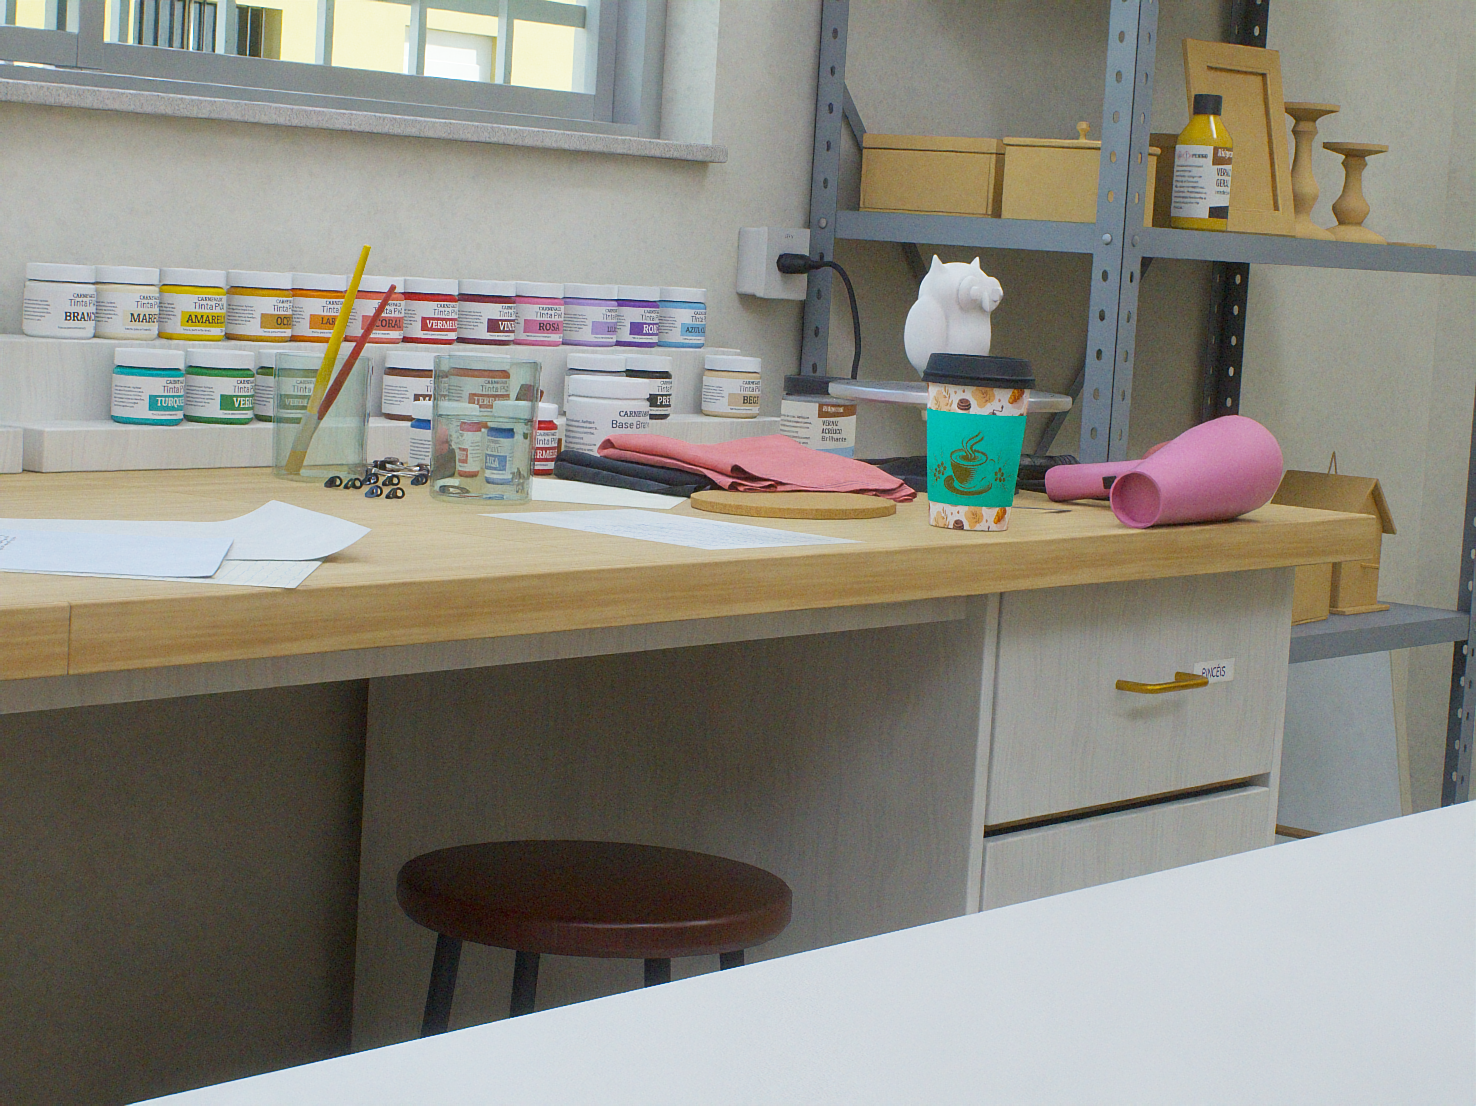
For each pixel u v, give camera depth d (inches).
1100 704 105.72
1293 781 172.77
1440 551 185.60
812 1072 11.96
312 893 118.94
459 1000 114.88
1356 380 178.36
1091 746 105.56
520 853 101.98
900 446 145.06
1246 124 144.77
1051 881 104.54
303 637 73.46
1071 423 156.00
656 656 108.48
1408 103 179.62
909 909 102.34
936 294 112.78
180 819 113.41
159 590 71.03
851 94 139.36
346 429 108.80
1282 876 16.35
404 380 112.23
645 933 93.25
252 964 116.93
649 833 108.99
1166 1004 13.39
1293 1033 13.01
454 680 114.39
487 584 78.11
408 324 116.51
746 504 98.62
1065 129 152.78
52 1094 110.17
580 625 80.98
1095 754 105.81
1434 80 181.76
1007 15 147.97
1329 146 151.66
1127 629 106.53
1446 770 158.36
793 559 87.62
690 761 107.74
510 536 87.87
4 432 97.50
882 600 91.09
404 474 103.83
